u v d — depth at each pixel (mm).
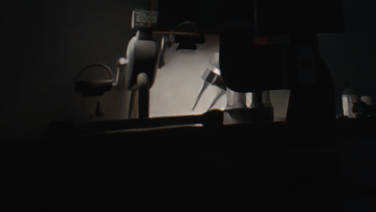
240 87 1137
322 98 1059
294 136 1016
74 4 1646
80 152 1007
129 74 1261
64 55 1578
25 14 1569
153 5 1756
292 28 1129
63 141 964
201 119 1191
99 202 1491
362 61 2163
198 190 1633
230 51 1159
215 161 1690
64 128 1042
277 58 1141
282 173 1795
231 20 1216
